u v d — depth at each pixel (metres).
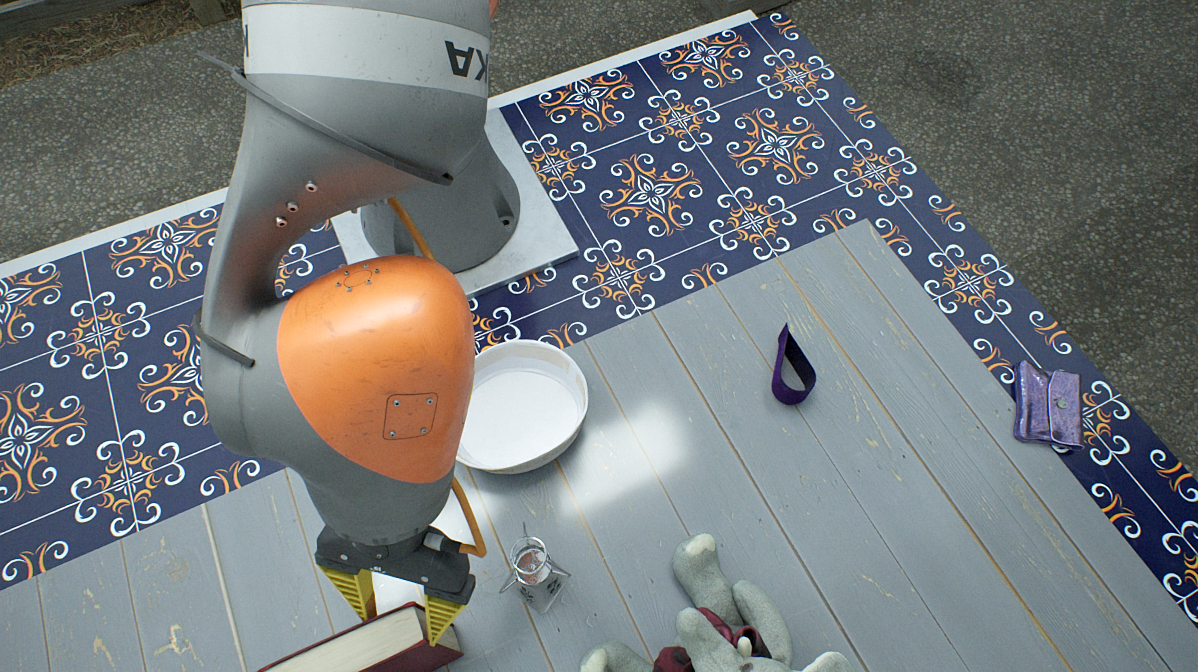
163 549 0.875
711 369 0.998
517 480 0.922
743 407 0.973
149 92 2.449
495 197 1.033
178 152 2.331
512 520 0.898
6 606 0.843
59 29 2.581
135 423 0.949
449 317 0.416
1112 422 0.972
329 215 0.426
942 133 2.422
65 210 2.219
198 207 1.114
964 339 1.027
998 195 2.305
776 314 1.040
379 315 0.395
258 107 0.375
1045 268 2.179
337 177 0.384
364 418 0.400
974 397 0.985
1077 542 0.897
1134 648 0.842
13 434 0.940
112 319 1.019
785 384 0.935
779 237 1.103
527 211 1.096
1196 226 2.260
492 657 0.826
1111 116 2.470
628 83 1.246
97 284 1.045
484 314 1.033
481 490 0.915
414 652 0.648
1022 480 0.932
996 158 2.376
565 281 1.060
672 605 0.855
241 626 0.837
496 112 1.187
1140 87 2.536
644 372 0.994
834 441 0.953
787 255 1.087
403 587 0.860
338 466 0.420
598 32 2.618
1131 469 0.942
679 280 1.064
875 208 1.131
